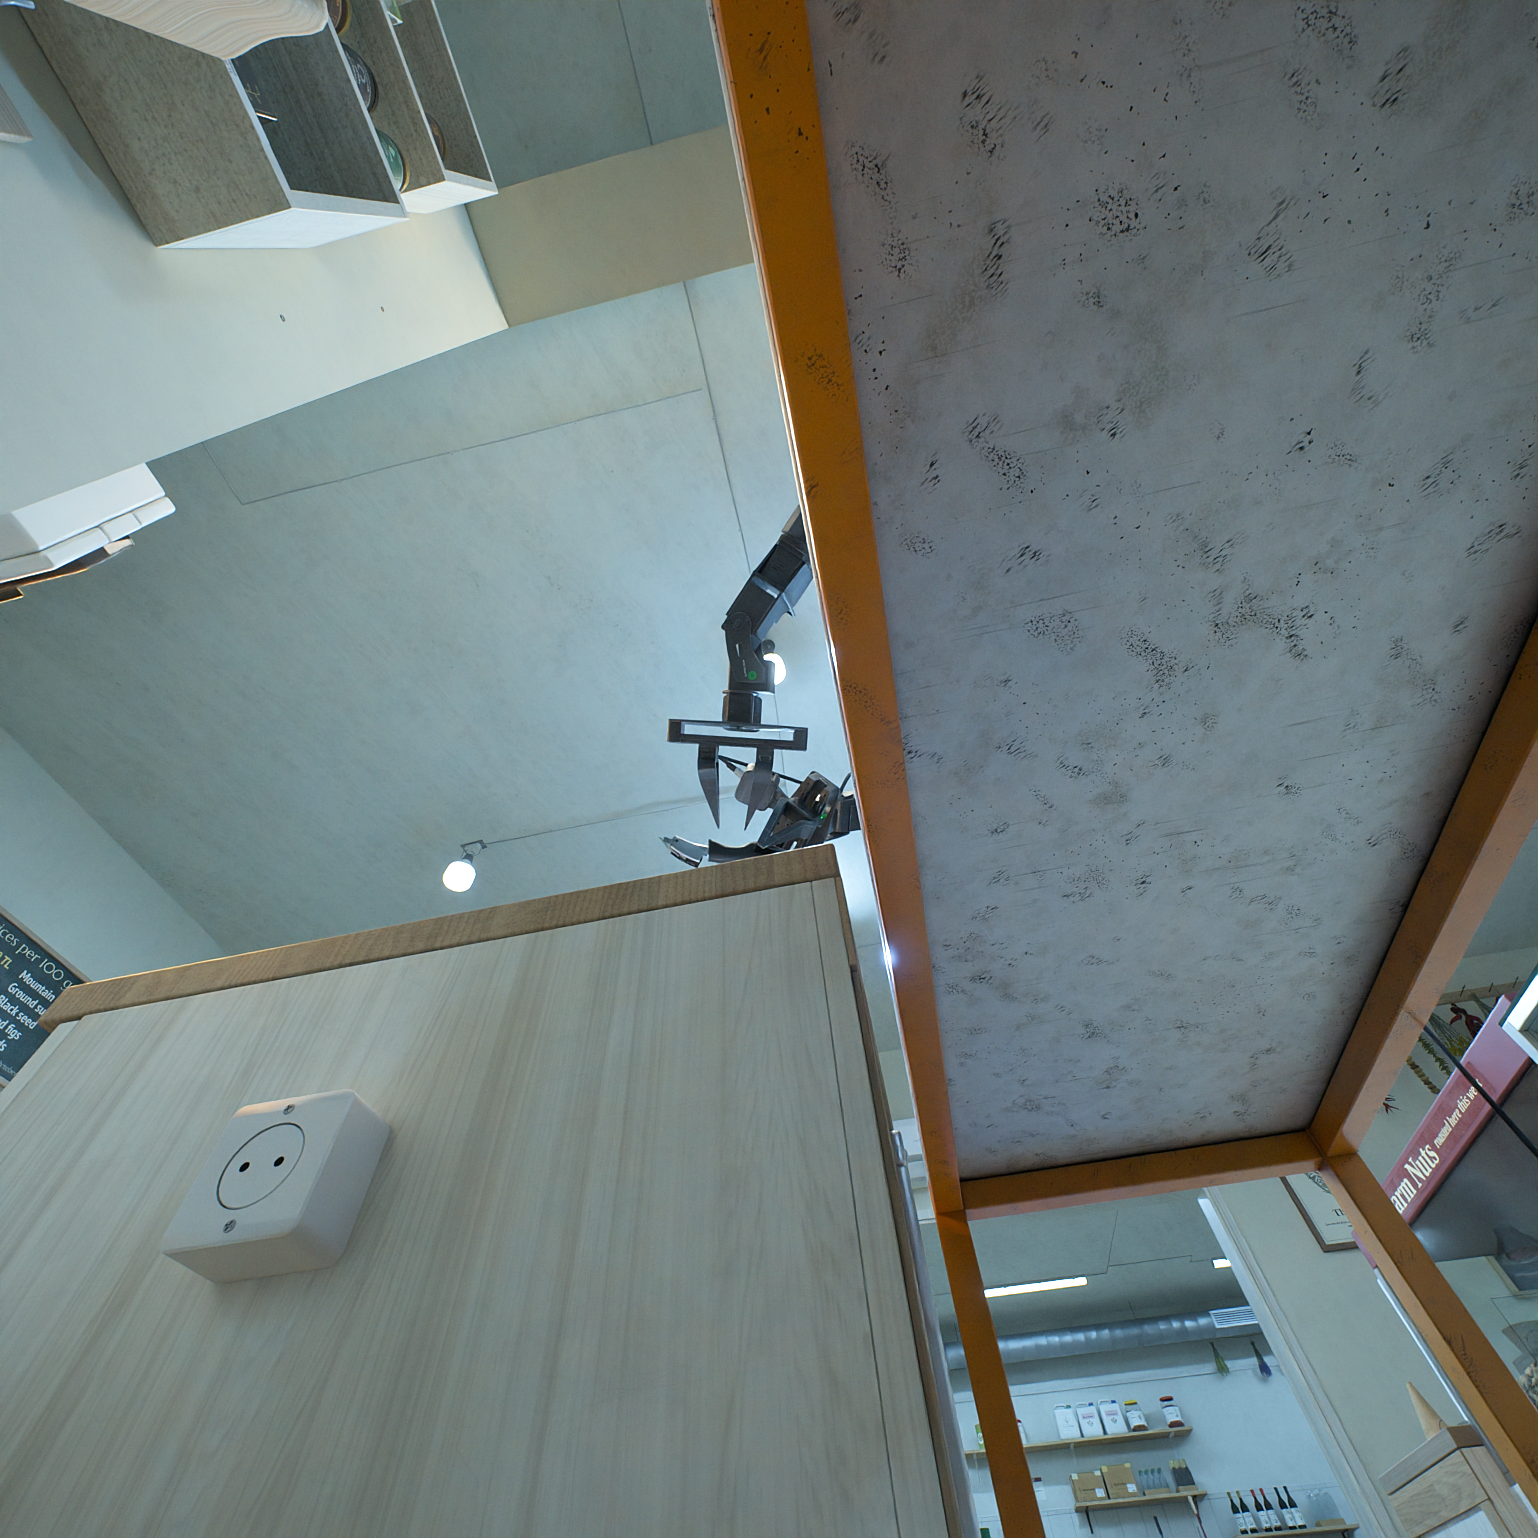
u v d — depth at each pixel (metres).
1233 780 0.527
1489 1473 1.484
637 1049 0.413
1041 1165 0.863
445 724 3.073
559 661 2.923
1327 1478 6.402
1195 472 0.397
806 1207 0.327
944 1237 0.830
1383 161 0.322
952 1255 0.814
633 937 0.483
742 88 0.274
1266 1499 6.287
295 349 1.023
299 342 1.036
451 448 2.442
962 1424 7.188
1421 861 0.585
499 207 1.825
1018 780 0.519
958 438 0.382
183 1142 0.429
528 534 2.621
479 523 2.591
